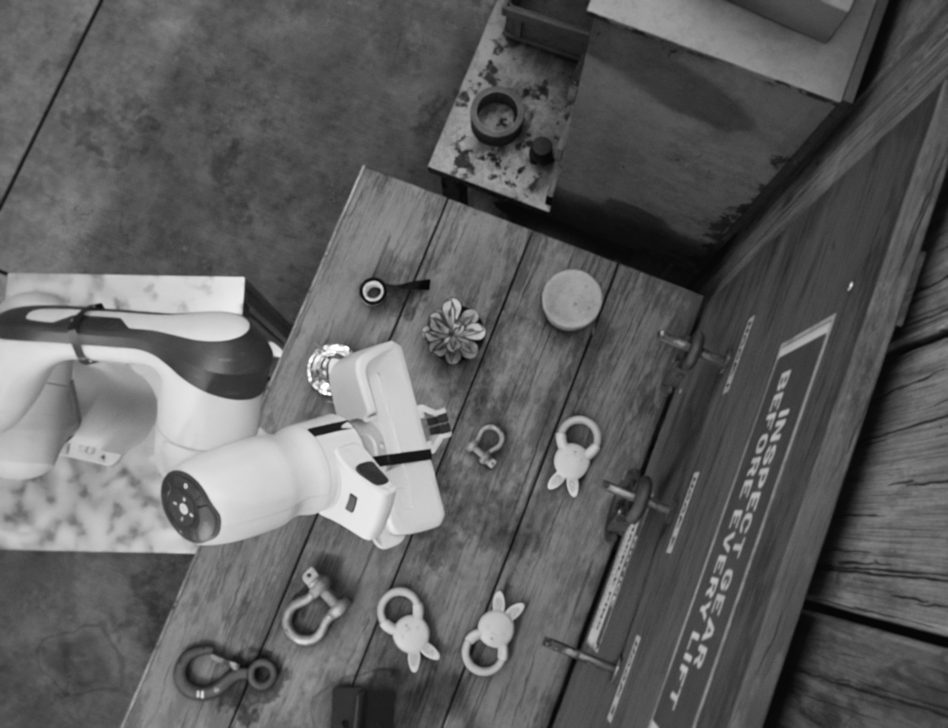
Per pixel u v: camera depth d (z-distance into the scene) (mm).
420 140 2600
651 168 1462
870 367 679
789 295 941
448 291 1610
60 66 2637
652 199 1578
